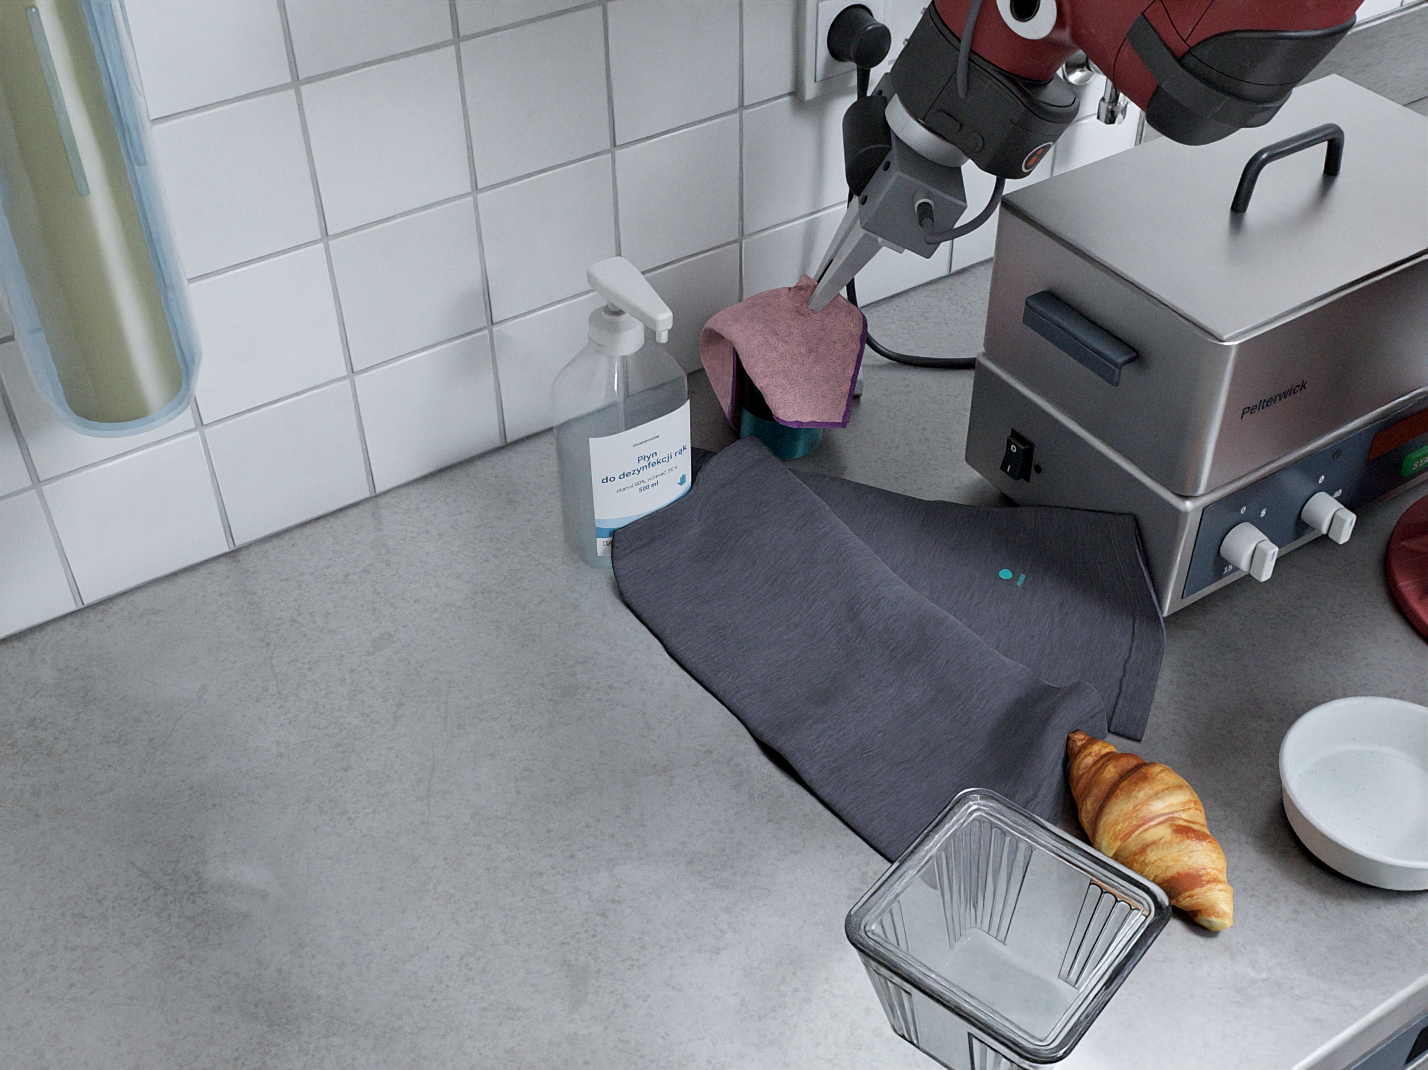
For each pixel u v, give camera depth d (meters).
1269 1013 0.825
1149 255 0.947
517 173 1.049
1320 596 1.051
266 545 1.096
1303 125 1.062
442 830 0.916
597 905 0.877
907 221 0.981
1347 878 0.886
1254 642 1.020
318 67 0.935
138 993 0.839
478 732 0.970
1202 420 0.921
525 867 0.896
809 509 1.084
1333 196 0.995
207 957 0.855
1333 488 1.041
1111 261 0.942
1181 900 0.859
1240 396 0.919
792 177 1.181
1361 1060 0.870
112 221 0.799
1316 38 0.796
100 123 0.774
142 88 0.886
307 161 0.964
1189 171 1.019
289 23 0.911
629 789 0.937
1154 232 0.965
